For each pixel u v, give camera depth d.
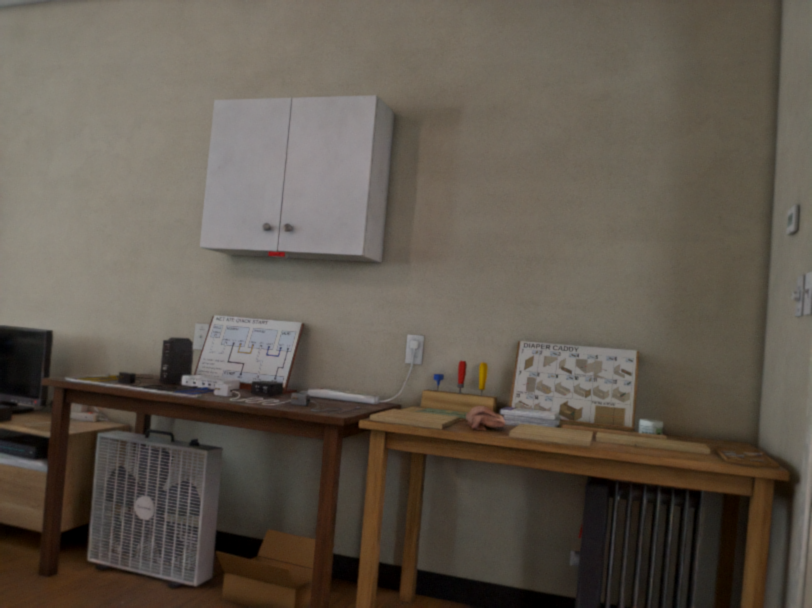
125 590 2.491
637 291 2.535
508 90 2.722
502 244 2.694
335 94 2.944
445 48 2.810
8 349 3.139
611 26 2.617
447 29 2.812
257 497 2.943
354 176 2.656
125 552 2.694
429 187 2.796
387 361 2.806
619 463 1.975
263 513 2.931
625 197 2.567
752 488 1.867
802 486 1.728
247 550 2.940
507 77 2.727
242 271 3.027
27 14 3.497
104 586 2.507
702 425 2.443
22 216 3.422
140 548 2.774
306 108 2.735
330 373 2.876
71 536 3.018
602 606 2.503
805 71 2.047
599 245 2.585
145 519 2.640
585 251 2.599
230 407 2.308
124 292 3.208
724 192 2.465
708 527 2.416
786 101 2.290
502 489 2.639
